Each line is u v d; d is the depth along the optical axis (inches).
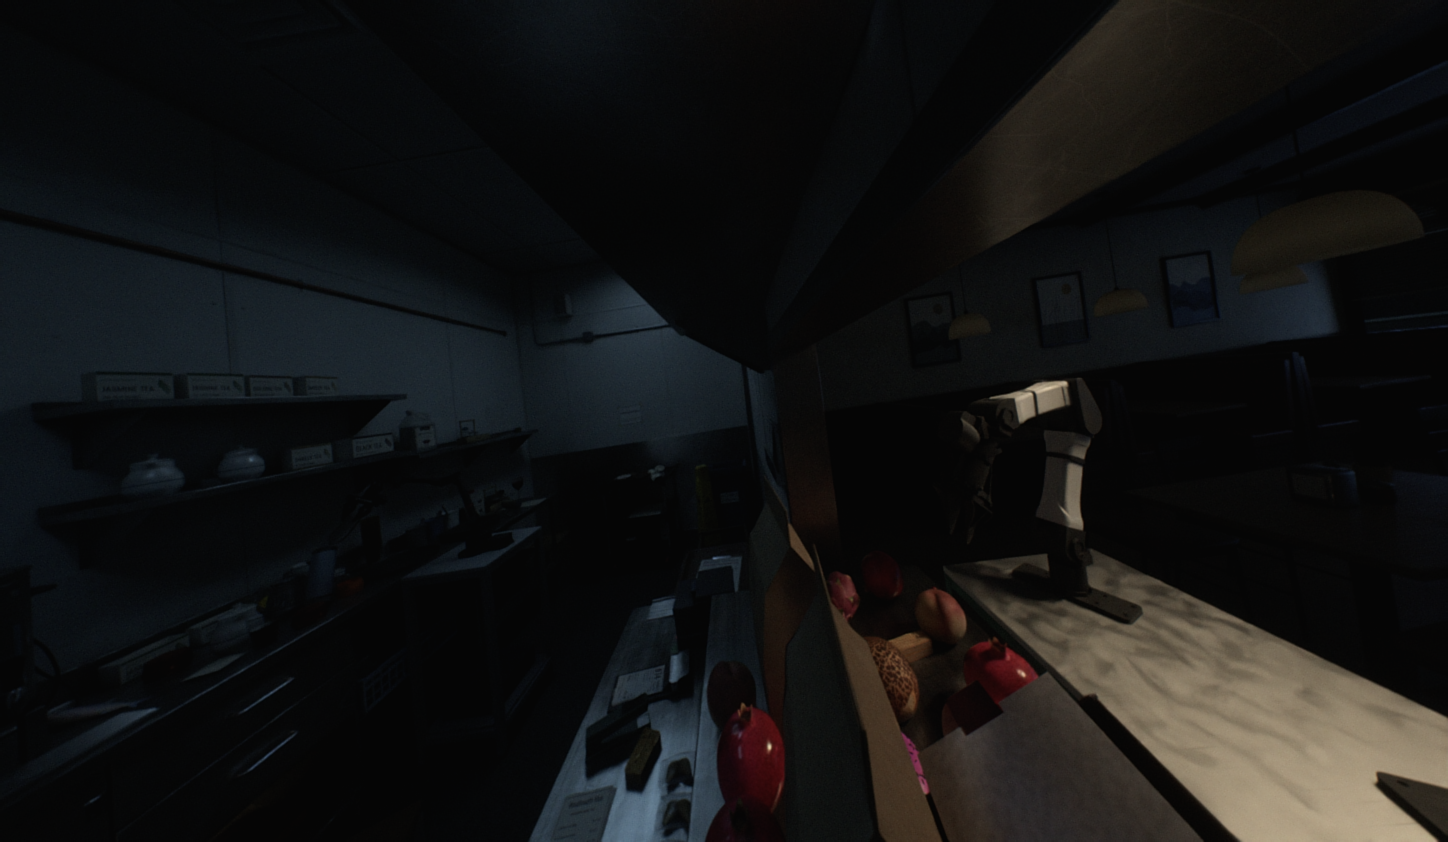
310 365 72.91
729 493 130.71
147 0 45.36
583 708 71.76
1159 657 21.82
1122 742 10.73
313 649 51.98
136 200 53.34
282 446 66.88
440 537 85.93
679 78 8.64
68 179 47.88
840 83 9.54
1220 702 18.78
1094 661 22.23
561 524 143.53
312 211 76.68
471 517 73.03
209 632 52.39
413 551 78.88
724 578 40.91
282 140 68.36
